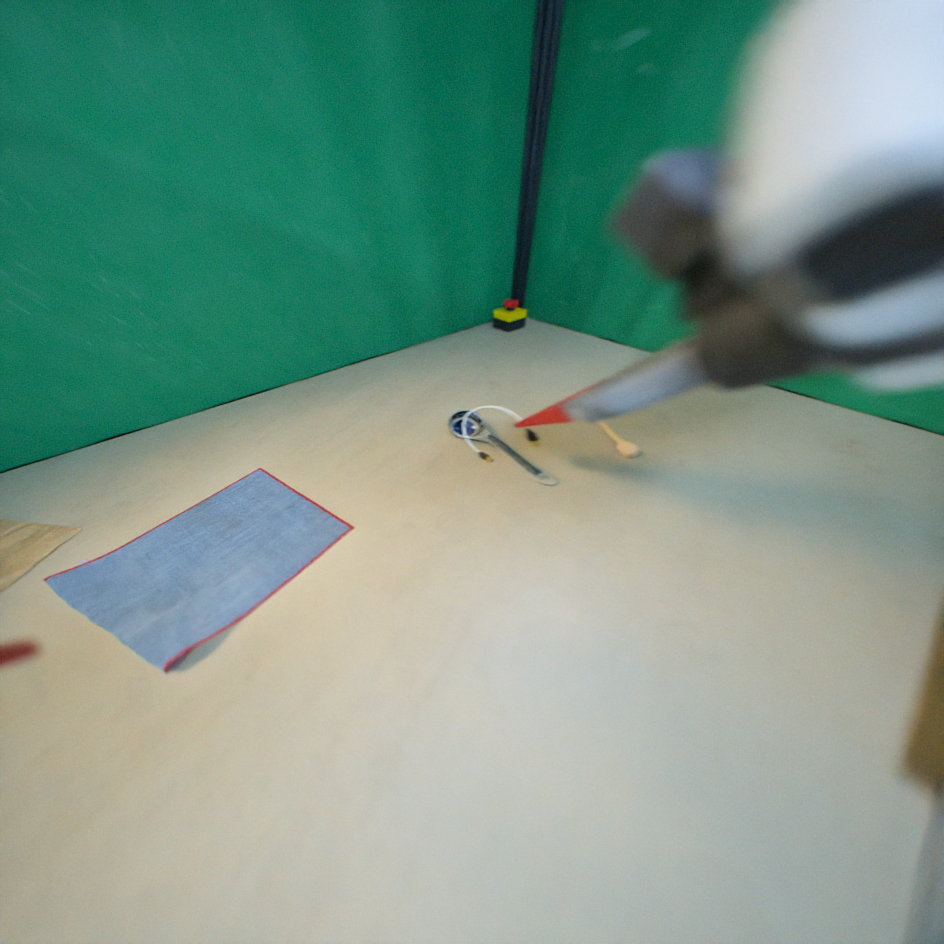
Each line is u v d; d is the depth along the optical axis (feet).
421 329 2.165
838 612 0.806
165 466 1.354
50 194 0.921
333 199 1.317
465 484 1.198
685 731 0.649
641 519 1.044
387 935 0.489
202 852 0.558
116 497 1.227
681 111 1.185
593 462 1.257
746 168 0.164
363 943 0.484
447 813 0.580
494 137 1.492
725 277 0.313
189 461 1.372
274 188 1.191
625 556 0.947
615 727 0.659
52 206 0.939
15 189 0.883
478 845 0.550
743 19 0.966
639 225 0.315
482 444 1.372
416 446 1.381
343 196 1.327
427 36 1.114
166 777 0.632
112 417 1.468
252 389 1.779
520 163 1.663
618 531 1.014
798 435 1.325
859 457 1.214
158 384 1.466
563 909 0.499
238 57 0.928
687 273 0.331
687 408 1.507
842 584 0.858
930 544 0.934
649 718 0.667
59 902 0.525
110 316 1.197
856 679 0.701
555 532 1.021
